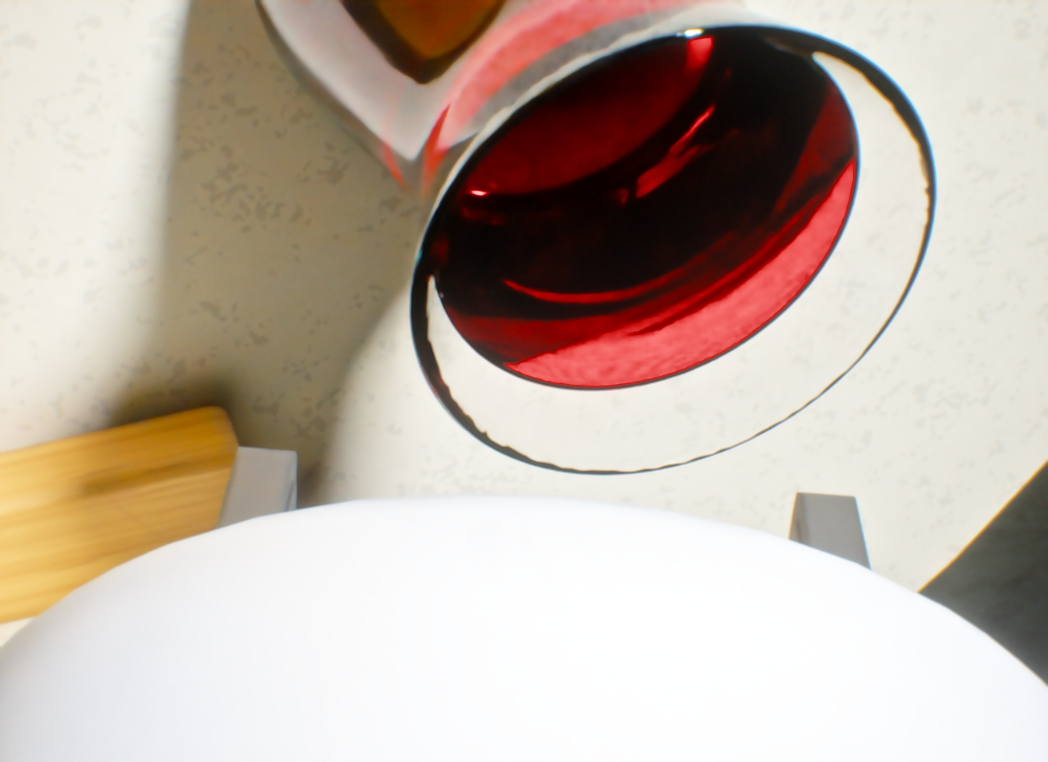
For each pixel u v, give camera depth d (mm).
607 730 104
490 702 106
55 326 327
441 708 105
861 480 405
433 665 108
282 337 341
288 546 121
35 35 295
